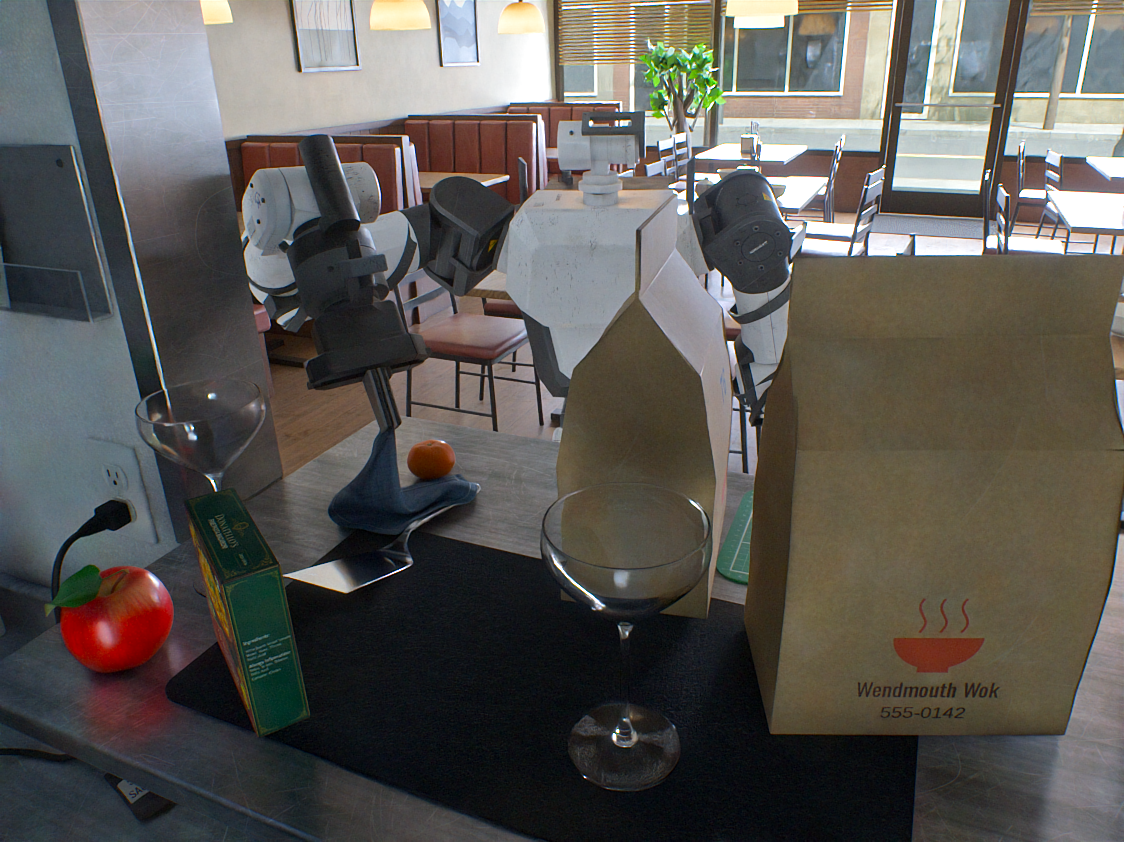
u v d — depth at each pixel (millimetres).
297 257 815
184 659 645
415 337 835
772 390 565
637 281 581
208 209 781
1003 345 498
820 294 495
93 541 920
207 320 799
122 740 567
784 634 525
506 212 1208
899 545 495
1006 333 499
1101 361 493
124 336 765
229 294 820
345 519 832
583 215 1145
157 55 705
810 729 554
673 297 663
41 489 923
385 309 830
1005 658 522
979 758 537
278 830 502
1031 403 489
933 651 521
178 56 725
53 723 583
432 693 601
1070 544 492
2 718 606
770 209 1154
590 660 631
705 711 579
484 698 596
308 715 579
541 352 1247
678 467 630
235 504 602
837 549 500
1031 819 492
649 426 628
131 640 607
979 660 523
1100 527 489
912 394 493
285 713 568
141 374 770
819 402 495
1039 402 489
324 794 523
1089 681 599
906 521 491
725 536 796
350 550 781
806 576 505
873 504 490
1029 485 483
